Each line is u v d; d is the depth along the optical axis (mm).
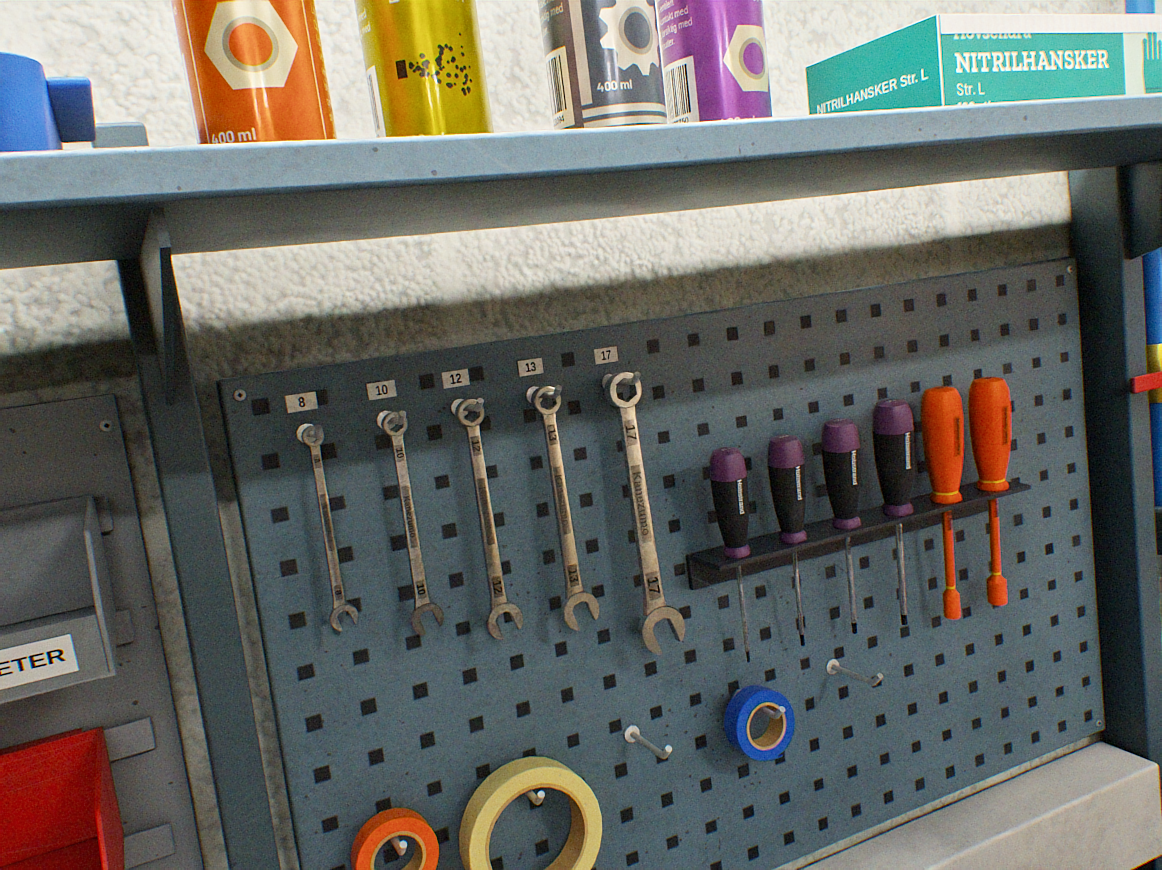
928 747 947
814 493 871
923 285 906
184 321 667
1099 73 664
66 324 638
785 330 846
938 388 869
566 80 543
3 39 614
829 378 869
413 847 735
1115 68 670
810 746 887
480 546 741
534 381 750
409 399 710
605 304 798
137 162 360
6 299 623
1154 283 1006
